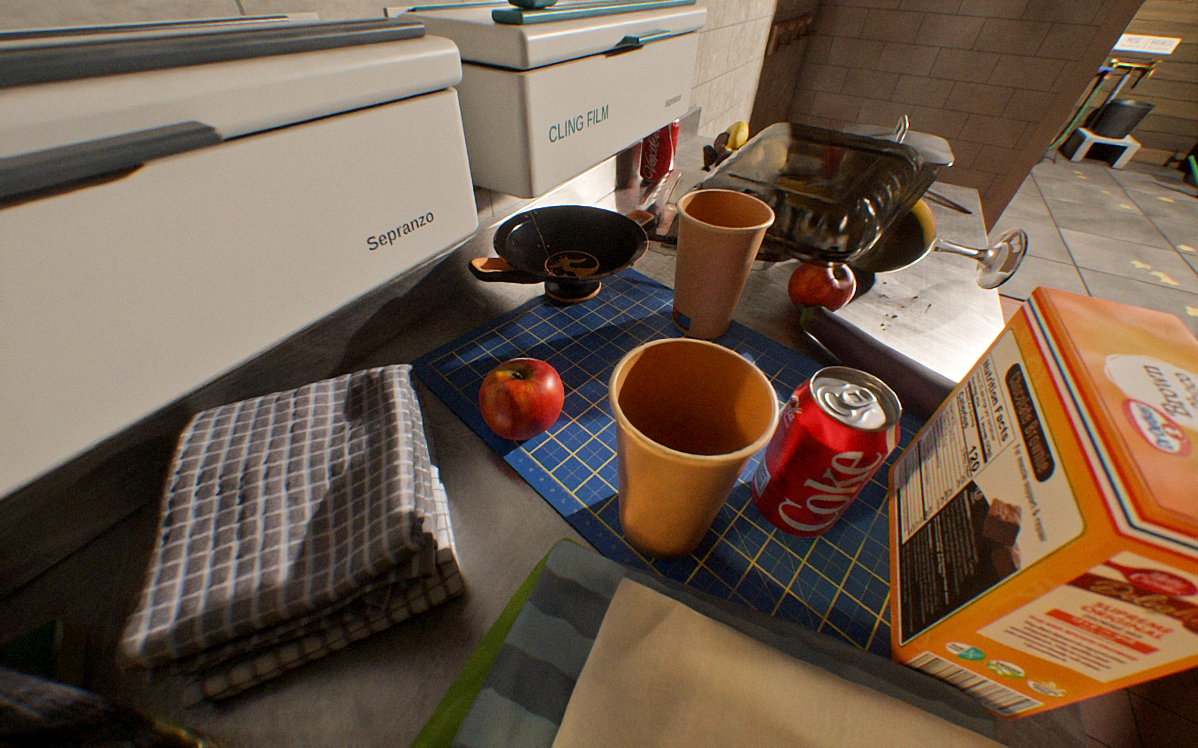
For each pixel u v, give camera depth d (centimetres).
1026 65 163.4
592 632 25.1
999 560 20.2
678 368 28.0
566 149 41.6
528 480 34.4
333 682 24.8
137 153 15.6
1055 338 21.5
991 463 23.1
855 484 26.6
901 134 68.6
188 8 26.1
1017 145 176.7
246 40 19.3
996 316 54.2
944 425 29.5
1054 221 298.9
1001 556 20.1
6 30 21.0
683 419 30.7
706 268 41.8
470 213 33.7
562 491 33.8
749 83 135.0
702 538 31.5
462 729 21.3
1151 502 14.4
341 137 23.5
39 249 15.8
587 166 45.9
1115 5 146.4
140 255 18.2
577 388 42.0
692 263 42.4
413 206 28.9
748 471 35.8
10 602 27.1
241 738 22.9
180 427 32.2
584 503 33.2
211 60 18.5
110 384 18.8
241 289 21.9
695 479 22.1
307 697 24.2
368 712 23.9
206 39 18.4
